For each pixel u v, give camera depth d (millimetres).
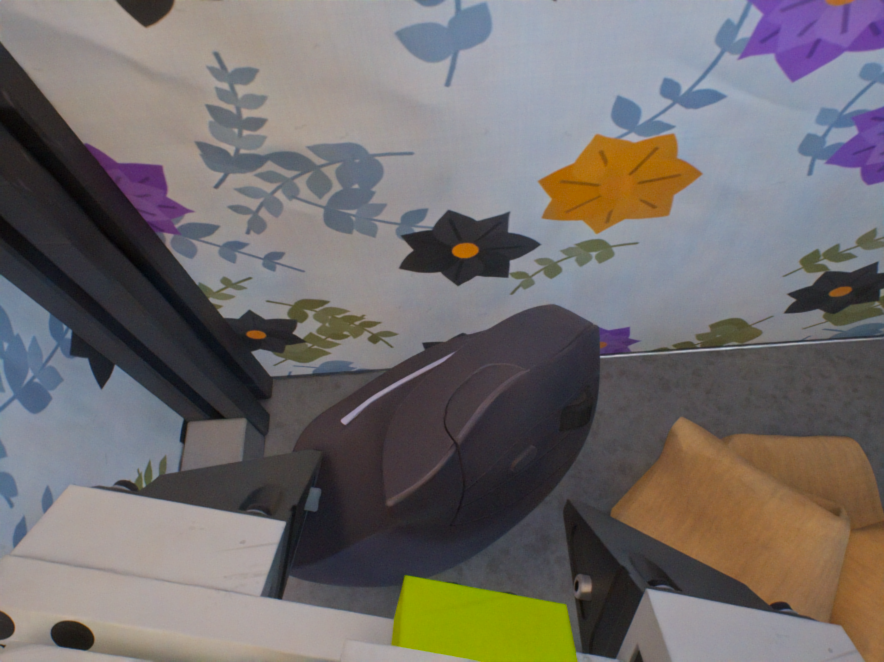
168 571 119
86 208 267
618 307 381
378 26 214
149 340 313
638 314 389
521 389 167
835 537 313
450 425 157
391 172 275
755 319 399
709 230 318
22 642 102
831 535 313
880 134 265
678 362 431
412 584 113
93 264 257
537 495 196
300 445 215
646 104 247
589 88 239
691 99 246
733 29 220
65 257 252
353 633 114
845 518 316
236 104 241
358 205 293
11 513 260
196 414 398
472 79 234
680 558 171
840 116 256
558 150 267
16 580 110
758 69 235
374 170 274
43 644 108
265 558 126
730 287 365
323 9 209
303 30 215
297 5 207
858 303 386
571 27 217
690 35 221
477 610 111
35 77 229
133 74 228
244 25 213
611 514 389
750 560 331
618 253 333
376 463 203
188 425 405
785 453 374
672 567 162
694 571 163
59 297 277
